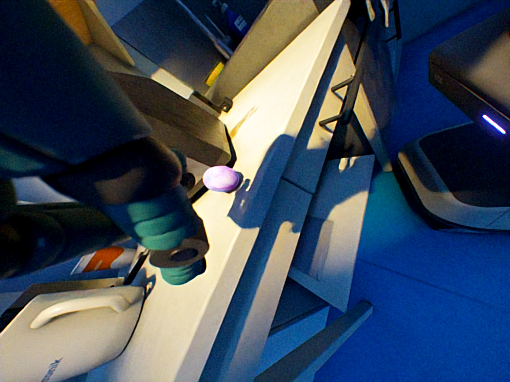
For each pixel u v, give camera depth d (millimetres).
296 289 610
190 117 194
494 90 154
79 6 306
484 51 175
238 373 142
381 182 680
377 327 478
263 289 160
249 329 149
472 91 178
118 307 140
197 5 543
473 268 411
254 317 153
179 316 108
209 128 207
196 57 547
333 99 248
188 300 110
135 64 442
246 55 375
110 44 377
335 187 615
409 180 483
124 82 152
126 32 421
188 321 98
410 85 820
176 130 134
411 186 472
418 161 448
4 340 104
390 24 681
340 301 424
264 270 160
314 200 654
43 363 109
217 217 145
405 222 556
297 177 188
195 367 93
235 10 613
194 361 92
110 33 350
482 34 185
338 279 453
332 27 199
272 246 167
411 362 406
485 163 345
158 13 468
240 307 141
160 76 483
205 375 120
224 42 549
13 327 110
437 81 237
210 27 577
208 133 182
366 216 654
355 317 400
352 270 441
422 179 431
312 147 209
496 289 375
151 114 126
